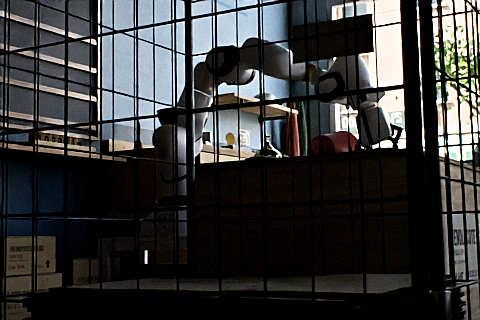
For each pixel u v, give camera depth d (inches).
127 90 175.97
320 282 51.72
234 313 43.81
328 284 49.39
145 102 181.45
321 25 69.79
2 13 143.84
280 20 245.32
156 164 161.24
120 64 174.48
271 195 74.60
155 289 47.43
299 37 70.80
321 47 69.60
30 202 147.94
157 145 102.18
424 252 36.16
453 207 77.25
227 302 44.22
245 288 46.52
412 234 36.39
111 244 99.34
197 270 77.98
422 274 36.01
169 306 43.22
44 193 151.28
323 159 71.99
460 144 41.72
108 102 169.92
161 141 101.71
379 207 69.16
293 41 71.08
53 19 156.21
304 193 72.90
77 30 162.14
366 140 92.23
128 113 175.67
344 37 68.56
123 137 173.50
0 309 49.75
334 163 71.67
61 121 155.21
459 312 57.15
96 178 164.70
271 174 74.80
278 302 42.57
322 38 69.63
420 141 36.79
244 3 225.96
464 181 41.52
